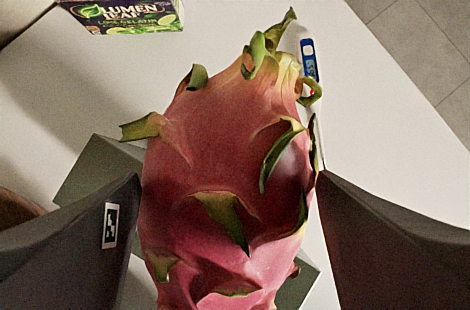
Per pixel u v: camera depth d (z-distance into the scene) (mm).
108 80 356
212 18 360
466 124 1096
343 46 358
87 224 95
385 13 1119
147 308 342
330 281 343
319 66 347
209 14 360
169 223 137
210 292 133
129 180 132
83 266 93
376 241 93
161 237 139
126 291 343
